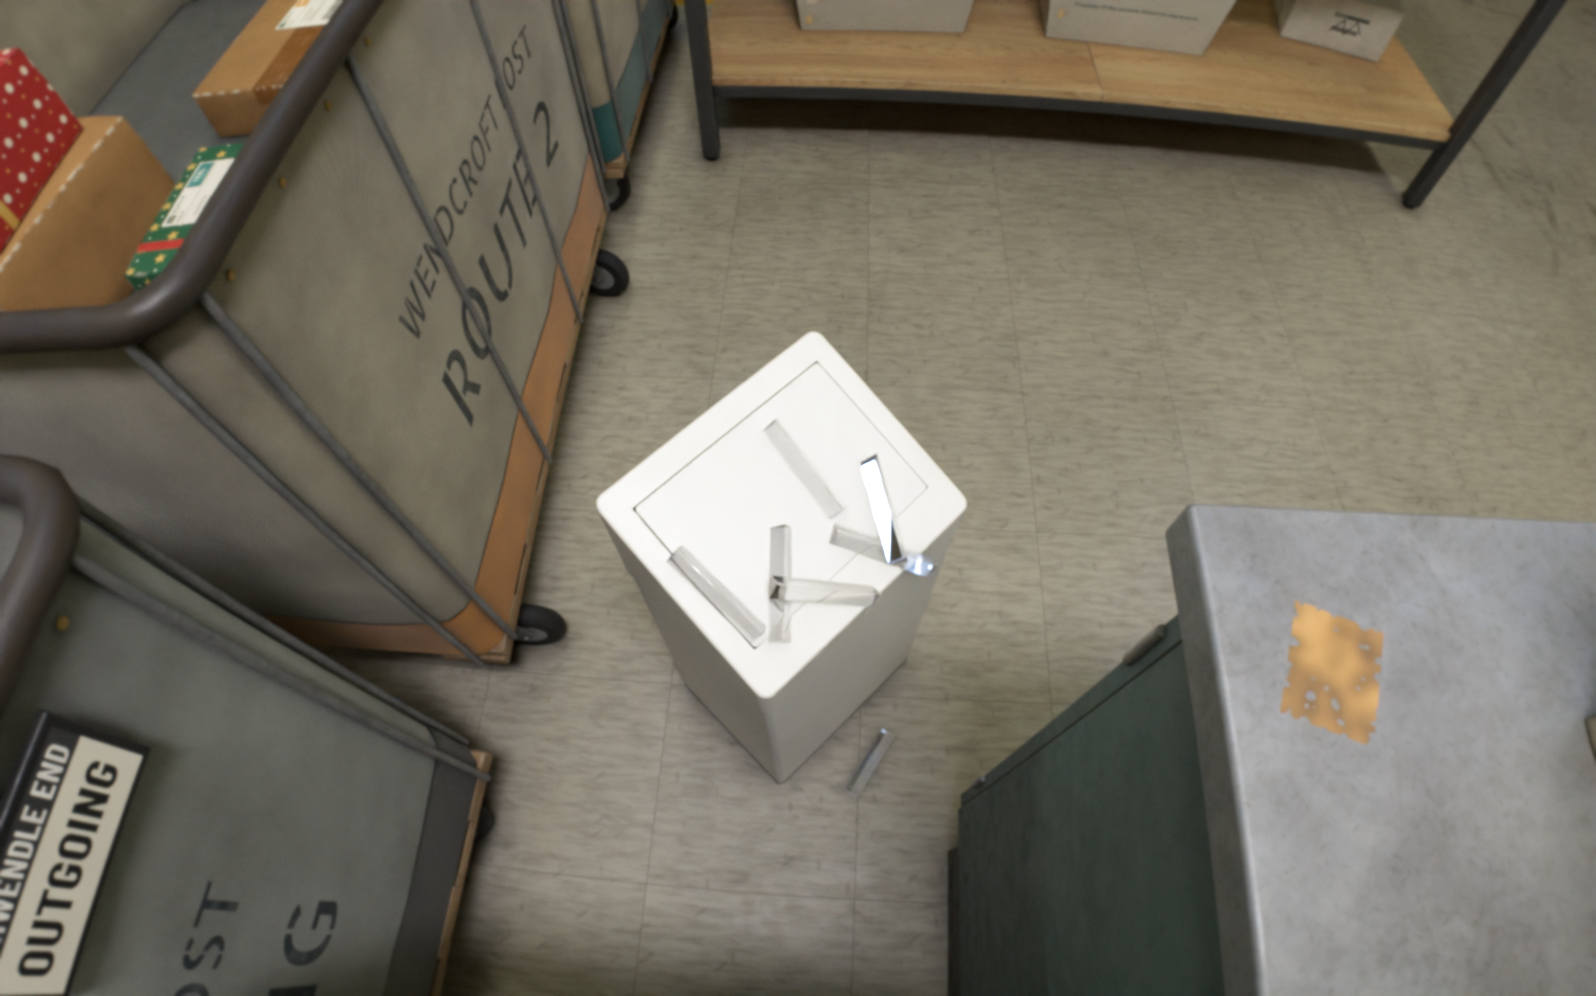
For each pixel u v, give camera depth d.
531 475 1.192
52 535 0.382
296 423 0.630
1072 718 0.622
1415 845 0.303
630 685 1.261
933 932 1.069
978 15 1.824
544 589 1.347
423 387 0.832
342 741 0.695
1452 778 0.316
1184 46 1.728
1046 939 0.624
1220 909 0.321
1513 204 1.812
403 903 0.800
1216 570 0.372
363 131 0.692
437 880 0.886
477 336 0.976
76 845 0.388
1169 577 1.326
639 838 1.144
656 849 1.136
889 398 1.526
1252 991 0.286
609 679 1.267
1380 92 1.685
